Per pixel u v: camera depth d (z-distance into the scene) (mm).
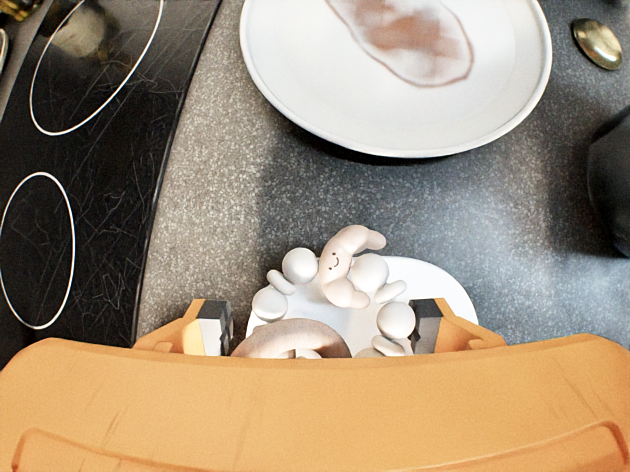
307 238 208
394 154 178
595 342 83
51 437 57
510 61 182
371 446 63
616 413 56
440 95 191
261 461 59
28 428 55
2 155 271
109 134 234
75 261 236
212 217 220
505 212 186
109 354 86
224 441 63
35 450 52
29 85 270
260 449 62
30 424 56
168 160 229
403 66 196
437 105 191
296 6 212
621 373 67
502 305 184
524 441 58
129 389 75
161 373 81
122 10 246
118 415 66
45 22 278
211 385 79
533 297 180
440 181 195
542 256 180
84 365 80
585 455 51
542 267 180
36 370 74
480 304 187
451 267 191
